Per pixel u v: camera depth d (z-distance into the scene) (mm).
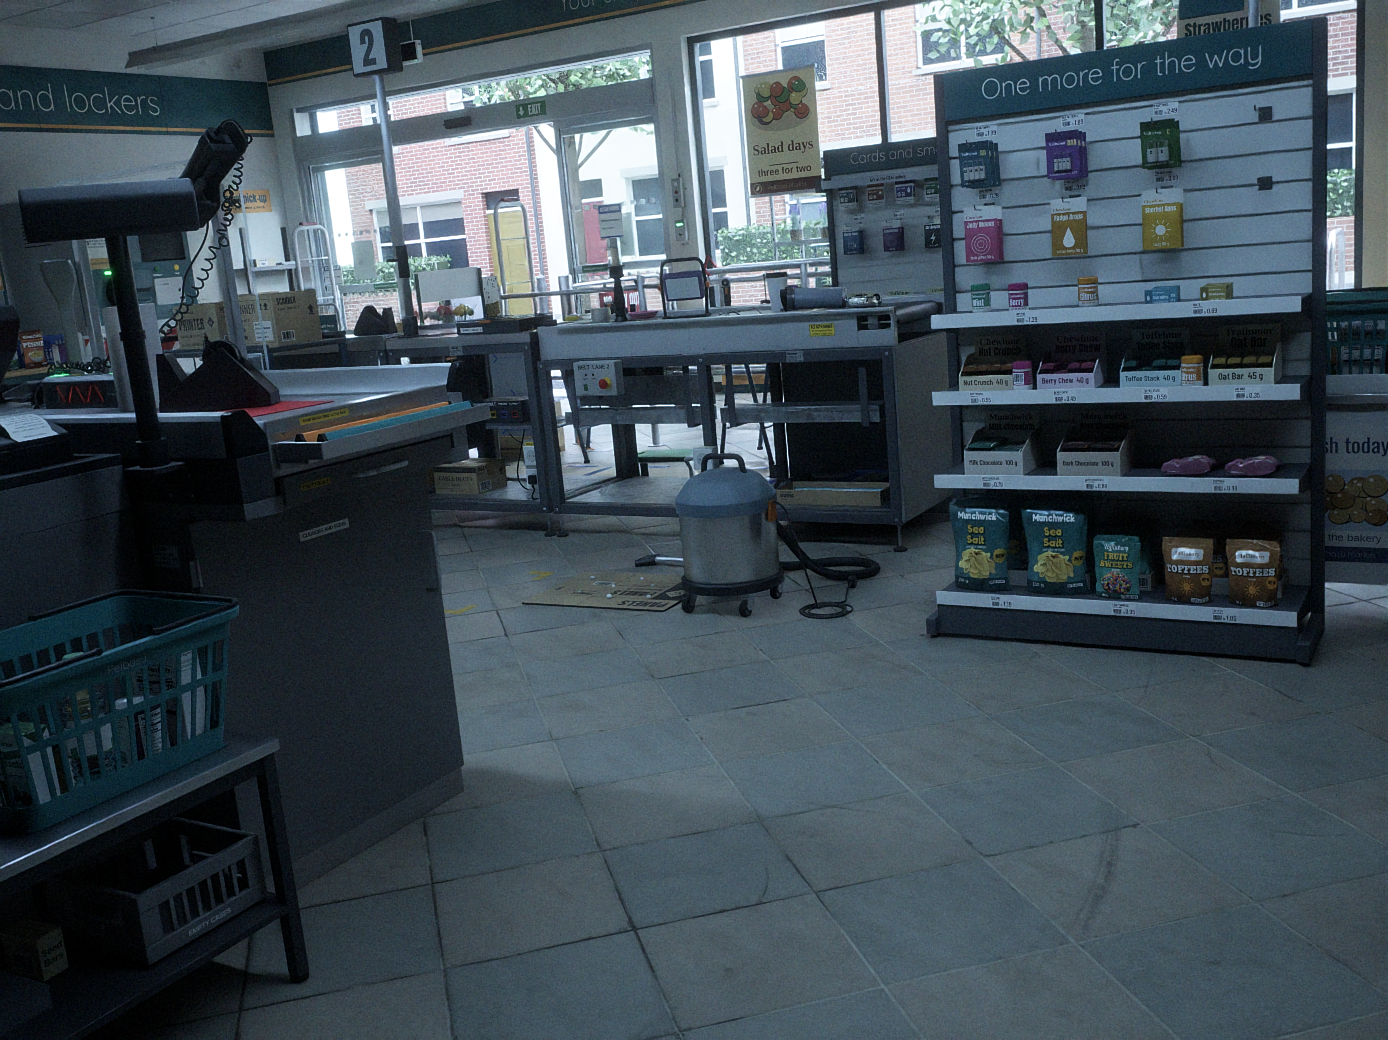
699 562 4226
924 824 2663
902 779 2887
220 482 2295
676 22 9949
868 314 4769
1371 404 3531
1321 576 3527
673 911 2409
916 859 2520
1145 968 2095
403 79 11356
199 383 2779
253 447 2292
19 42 10128
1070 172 3543
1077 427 3749
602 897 2485
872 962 2183
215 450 2284
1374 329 3523
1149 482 3468
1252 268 3466
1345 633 3558
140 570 2432
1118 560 3577
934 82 3761
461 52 10992
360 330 6540
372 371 2894
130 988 2027
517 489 6036
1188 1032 1925
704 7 9808
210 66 11617
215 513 2319
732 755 3108
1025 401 3608
